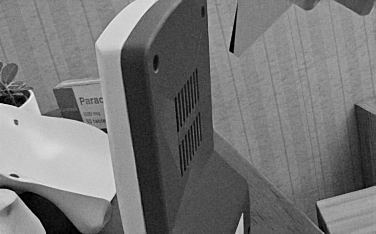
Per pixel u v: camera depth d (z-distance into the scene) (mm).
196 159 272
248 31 159
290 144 1008
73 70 852
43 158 435
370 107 988
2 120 429
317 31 952
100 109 536
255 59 935
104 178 435
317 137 1021
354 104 1020
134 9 228
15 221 318
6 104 481
